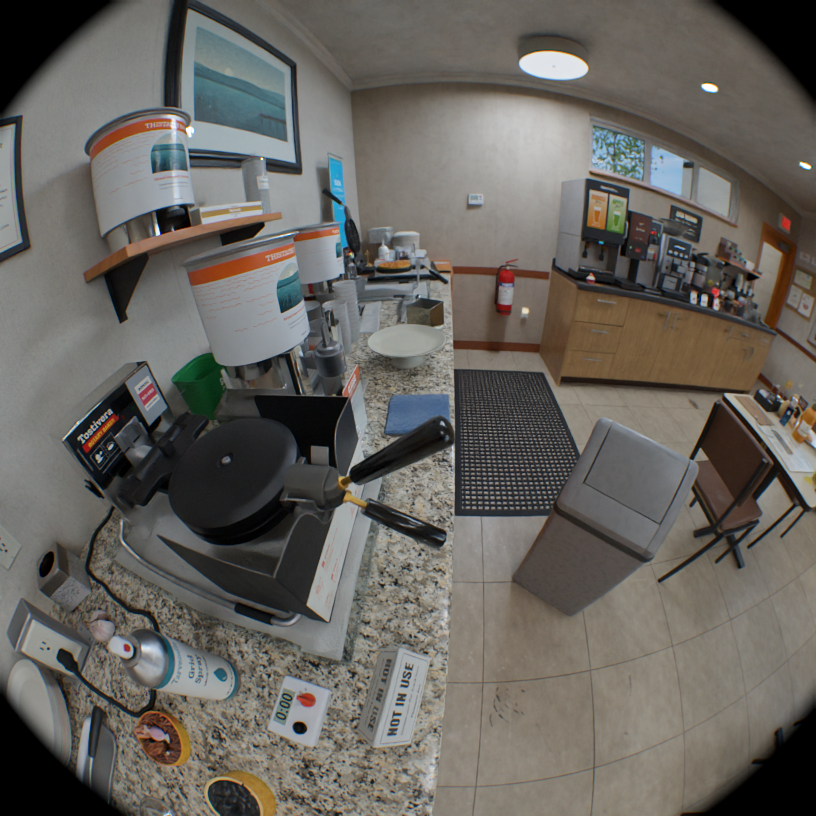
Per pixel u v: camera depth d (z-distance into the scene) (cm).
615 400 216.5
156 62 21.3
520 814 27.4
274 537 42.5
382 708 19.1
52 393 29.9
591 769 36.6
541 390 230.7
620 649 76.6
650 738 37.8
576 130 153.6
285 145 98.5
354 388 55.9
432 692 24.5
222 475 31.6
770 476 74.8
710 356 191.5
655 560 105.8
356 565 38.5
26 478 22.0
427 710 22.6
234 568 22.1
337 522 36.8
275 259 45.7
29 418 24.0
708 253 183.3
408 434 27.3
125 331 49.1
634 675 64.8
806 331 139.2
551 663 80.0
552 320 243.0
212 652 25.8
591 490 70.2
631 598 94.2
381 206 219.5
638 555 59.4
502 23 66.0
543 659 82.1
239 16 31.5
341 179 157.0
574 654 80.8
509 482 159.9
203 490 29.5
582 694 65.7
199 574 35.2
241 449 35.4
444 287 160.2
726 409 73.0
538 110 149.7
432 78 142.6
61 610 19.8
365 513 34.4
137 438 37.1
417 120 169.7
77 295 33.3
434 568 39.1
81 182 23.9
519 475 162.4
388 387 78.1
